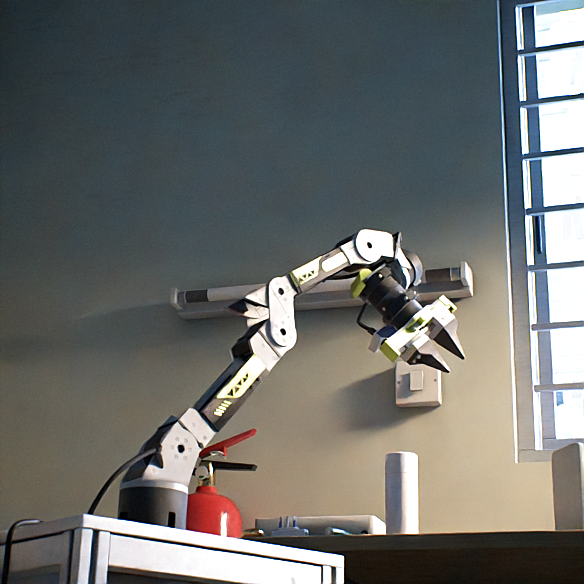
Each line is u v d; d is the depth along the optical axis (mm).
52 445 2505
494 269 2335
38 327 2617
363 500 2258
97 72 2810
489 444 2220
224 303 2449
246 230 2538
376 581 2104
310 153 2554
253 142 2609
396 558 1830
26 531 1432
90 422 2496
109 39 2833
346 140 2538
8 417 2562
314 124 2576
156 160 2672
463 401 2263
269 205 2542
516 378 2298
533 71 2616
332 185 2511
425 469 2241
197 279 2534
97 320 2576
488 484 2195
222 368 2444
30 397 2562
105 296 2591
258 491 2329
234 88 2673
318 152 2549
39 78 2859
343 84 2588
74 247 2660
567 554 1742
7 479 2511
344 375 2356
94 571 1340
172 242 2585
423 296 2335
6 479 2512
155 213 2624
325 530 1817
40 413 2541
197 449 1634
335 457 2304
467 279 2271
